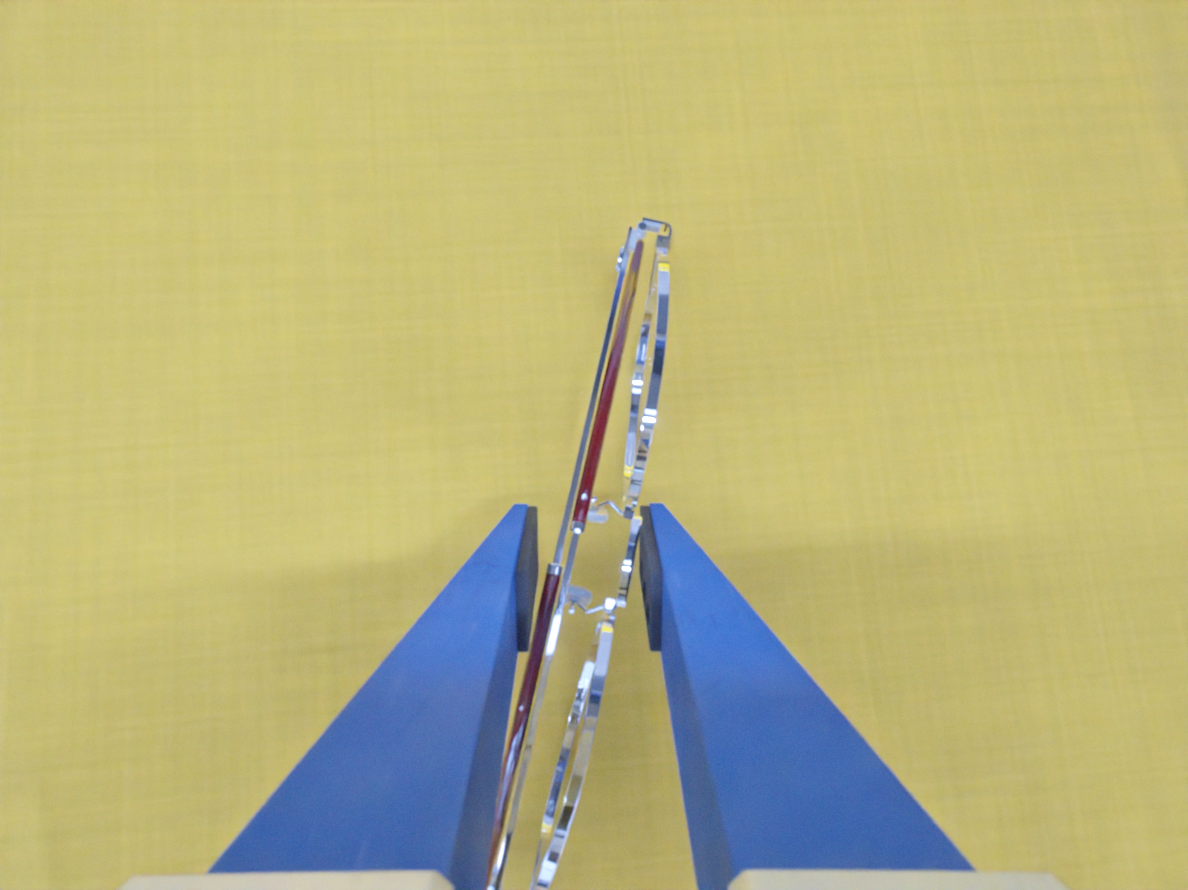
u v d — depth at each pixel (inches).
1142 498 8.17
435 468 7.72
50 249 7.80
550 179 8.28
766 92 8.61
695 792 3.91
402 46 8.40
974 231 8.51
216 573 7.43
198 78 8.18
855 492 7.97
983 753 7.65
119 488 7.49
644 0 8.68
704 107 8.53
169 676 7.26
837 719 3.79
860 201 8.48
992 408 8.21
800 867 2.93
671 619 4.99
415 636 4.58
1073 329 8.41
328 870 2.93
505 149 8.30
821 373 8.15
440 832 3.10
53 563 7.35
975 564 7.94
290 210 8.03
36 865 6.95
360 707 3.91
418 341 7.91
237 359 7.76
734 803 3.25
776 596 7.75
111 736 7.15
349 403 7.76
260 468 7.61
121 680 7.23
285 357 7.79
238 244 7.94
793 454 7.99
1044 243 8.55
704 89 8.56
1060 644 7.87
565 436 7.86
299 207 8.04
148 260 7.85
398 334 7.91
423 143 8.24
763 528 7.85
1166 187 8.75
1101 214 8.64
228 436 7.64
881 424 8.10
